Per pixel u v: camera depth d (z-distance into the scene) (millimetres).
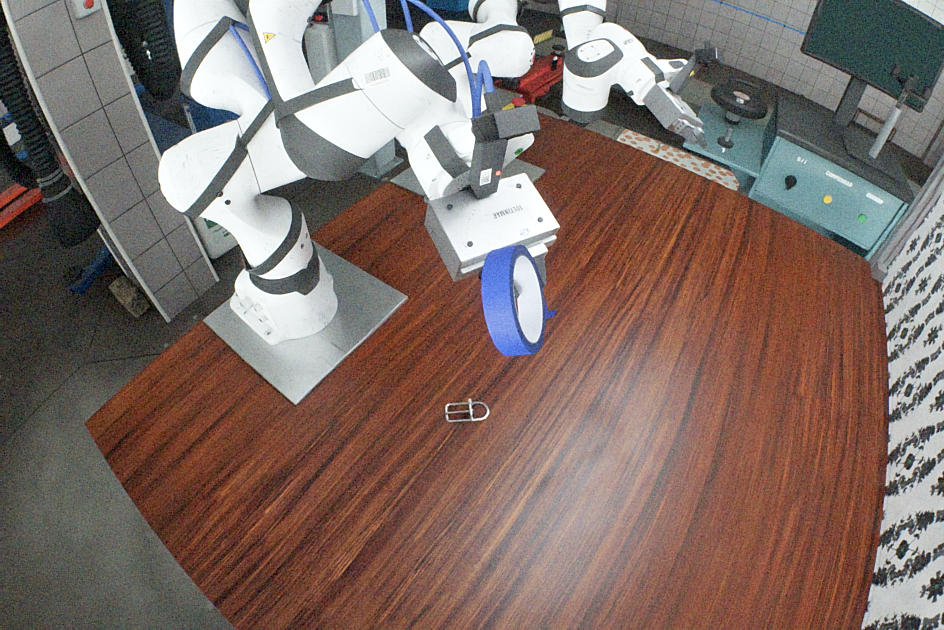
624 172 1183
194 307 1822
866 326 840
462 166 435
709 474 627
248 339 760
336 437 659
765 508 583
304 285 703
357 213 1017
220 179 504
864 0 895
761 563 525
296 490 598
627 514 590
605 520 585
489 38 807
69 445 1328
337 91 384
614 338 803
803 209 1237
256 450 634
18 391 1443
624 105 3353
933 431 515
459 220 427
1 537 1019
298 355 744
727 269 941
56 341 1642
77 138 1093
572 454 654
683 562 538
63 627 886
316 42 2071
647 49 4580
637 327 821
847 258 1003
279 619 474
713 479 621
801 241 1034
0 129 1071
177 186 486
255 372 726
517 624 490
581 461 646
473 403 704
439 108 437
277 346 753
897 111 929
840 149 1087
